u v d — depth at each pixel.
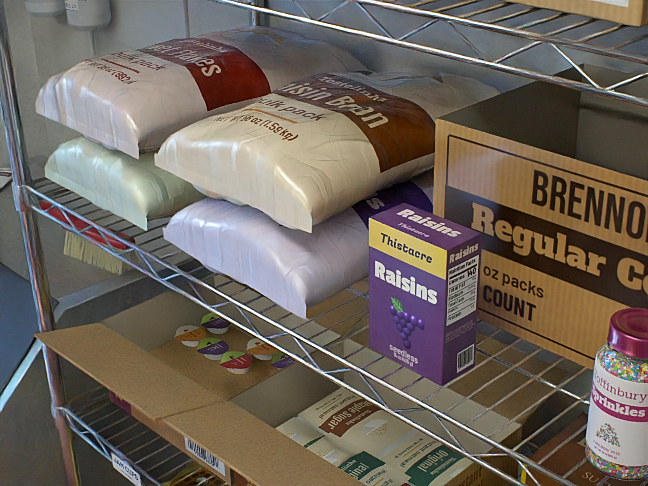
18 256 1.780
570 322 0.926
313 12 1.486
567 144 1.154
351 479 1.109
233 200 1.041
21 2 2.121
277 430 1.195
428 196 1.105
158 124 1.141
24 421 1.619
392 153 1.022
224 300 1.612
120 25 1.870
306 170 0.958
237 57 1.248
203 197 1.240
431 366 0.906
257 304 1.548
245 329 1.058
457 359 0.910
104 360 1.344
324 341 1.456
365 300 1.474
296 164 0.962
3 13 1.251
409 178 1.094
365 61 1.440
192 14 1.710
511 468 1.209
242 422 1.199
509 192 0.928
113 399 1.523
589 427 0.792
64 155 1.263
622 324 0.751
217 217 1.071
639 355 0.735
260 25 1.551
